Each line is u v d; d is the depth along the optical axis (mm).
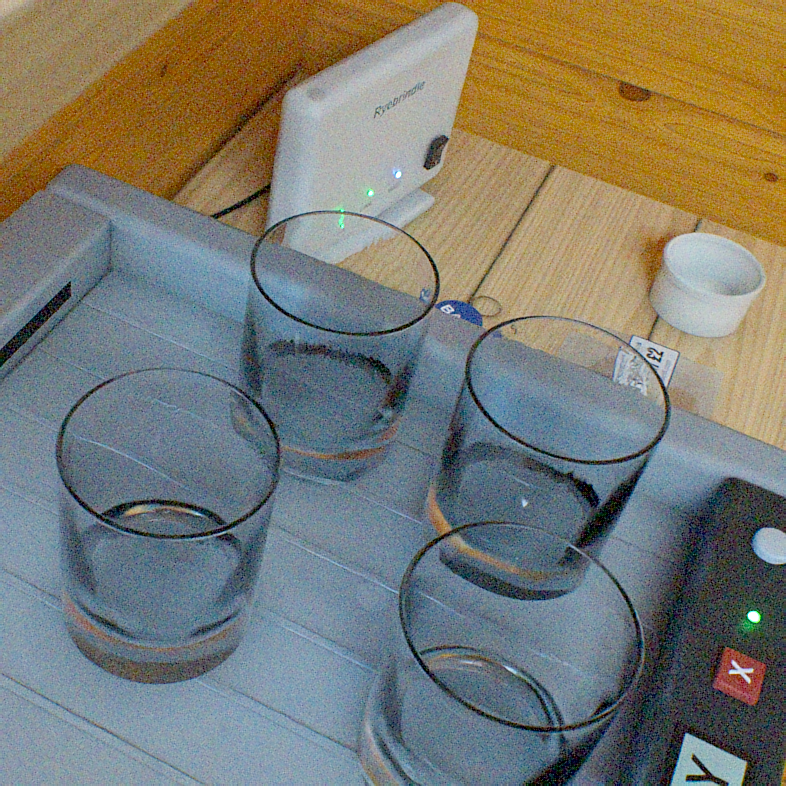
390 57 861
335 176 875
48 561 515
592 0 992
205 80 966
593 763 474
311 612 510
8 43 168
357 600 517
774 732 453
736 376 900
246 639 498
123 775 452
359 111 850
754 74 967
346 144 862
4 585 504
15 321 576
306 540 536
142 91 873
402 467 571
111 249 642
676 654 475
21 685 472
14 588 504
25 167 766
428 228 987
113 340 611
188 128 973
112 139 860
